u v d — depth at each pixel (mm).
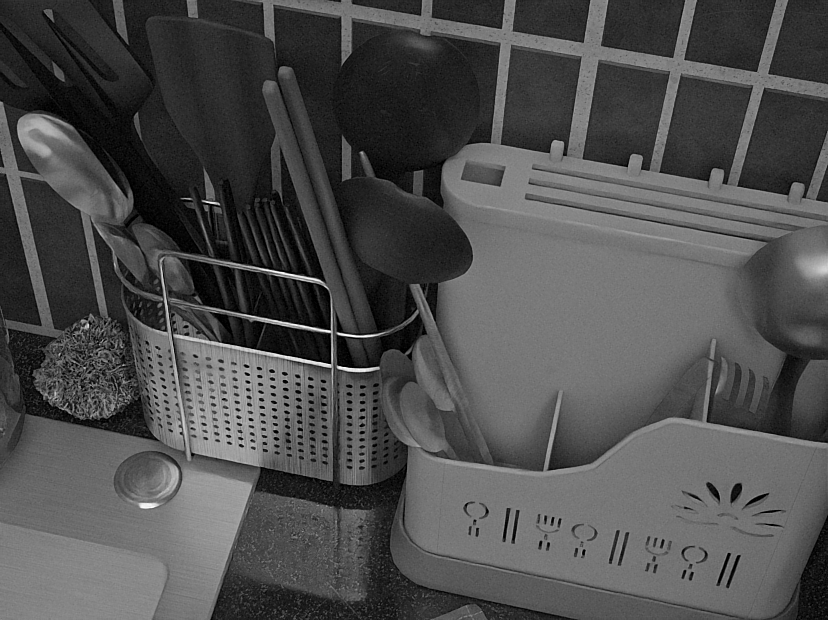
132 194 774
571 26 691
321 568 855
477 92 692
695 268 714
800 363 736
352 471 865
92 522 866
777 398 765
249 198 759
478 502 784
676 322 745
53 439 901
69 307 930
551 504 772
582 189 722
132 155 770
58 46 701
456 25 706
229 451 876
